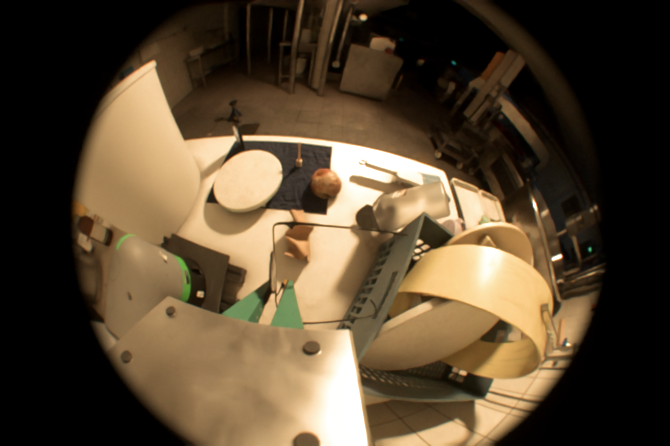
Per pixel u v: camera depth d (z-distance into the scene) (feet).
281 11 10.231
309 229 1.521
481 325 0.793
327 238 1.650
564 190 5.247
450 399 0.552
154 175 0.741
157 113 0.548
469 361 0.892
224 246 1.388
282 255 1.495
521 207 2.338
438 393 0.685
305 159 1.971
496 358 0.668
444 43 15.725
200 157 1.692
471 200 2.611
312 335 0.183
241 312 0.289
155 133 0.605
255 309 0.317
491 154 5.755
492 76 3.726
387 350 0.832
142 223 0.779
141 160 0.553
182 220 1.294
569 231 1.299
